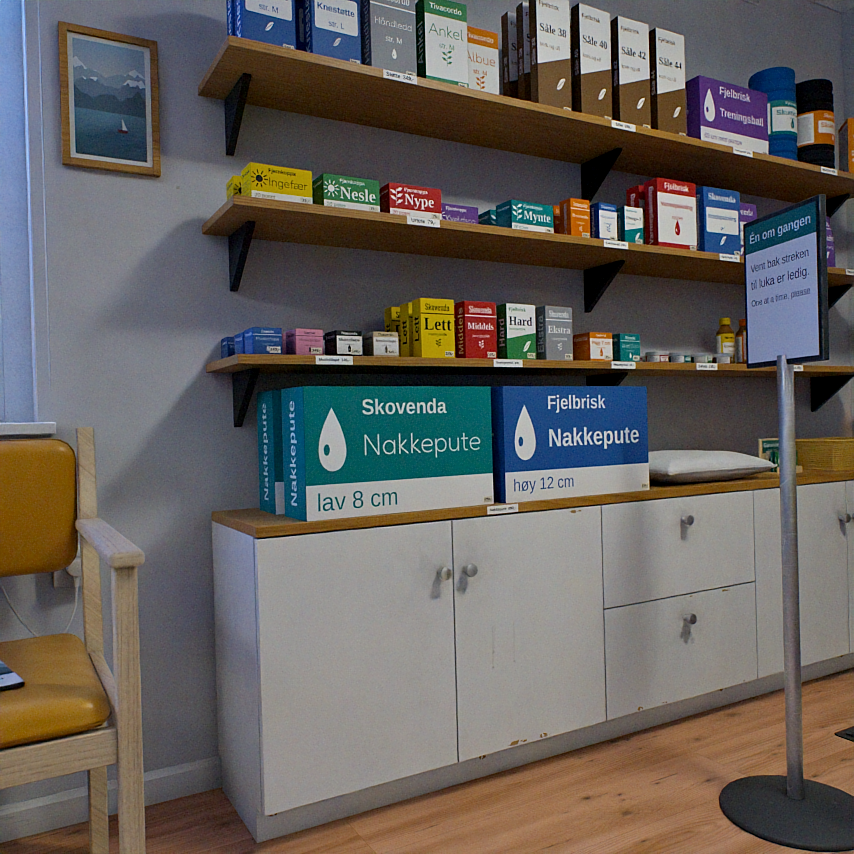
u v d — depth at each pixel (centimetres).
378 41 174.4
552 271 229.1
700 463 213.2
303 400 153.9
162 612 174.2
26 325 172.0
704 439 260.1
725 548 212.4
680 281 255.2
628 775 179.5
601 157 226.4
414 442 167.0
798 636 159.2
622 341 209.4
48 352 160.5
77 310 166.1
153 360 173.7
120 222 170.5
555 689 183.3
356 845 152.8
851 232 297.9
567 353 200.3
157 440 174.0
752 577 217.7
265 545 149.2
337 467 157.6
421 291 207.4
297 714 152.1
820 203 148.6
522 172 224.0
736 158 232.8
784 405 158.9
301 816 159.0
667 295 252.2
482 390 176.5
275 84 174.0
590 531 188.9
